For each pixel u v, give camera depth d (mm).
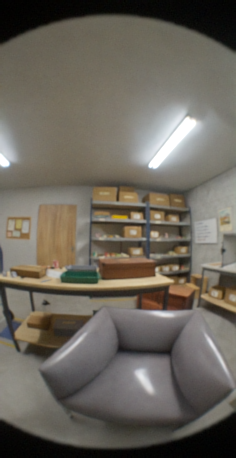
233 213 1816
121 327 725
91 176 2746
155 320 705
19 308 1718
